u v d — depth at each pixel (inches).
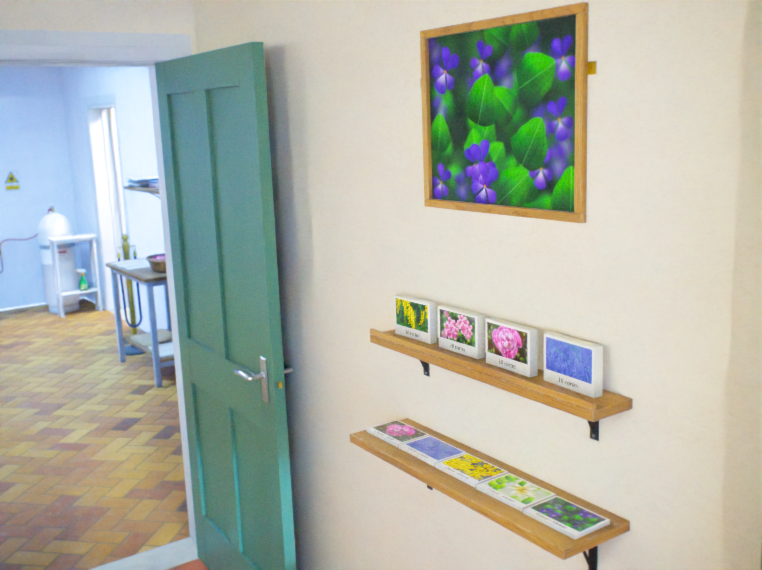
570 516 69.84
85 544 148.40
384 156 91.73
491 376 74.51
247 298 110.38
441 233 85.26
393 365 96.14
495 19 73.46
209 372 124.79
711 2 57.02
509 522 70.29
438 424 90.41
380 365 98.46
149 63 127.61
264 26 110.40
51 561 143.05
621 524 68.99
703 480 63.04
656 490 66.89
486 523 85.86
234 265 112.52
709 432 61.99
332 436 110.80
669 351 63.93
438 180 84.06
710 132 58.45
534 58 70.91
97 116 323.20
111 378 245.61
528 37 71.14
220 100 108.79
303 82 104.03
